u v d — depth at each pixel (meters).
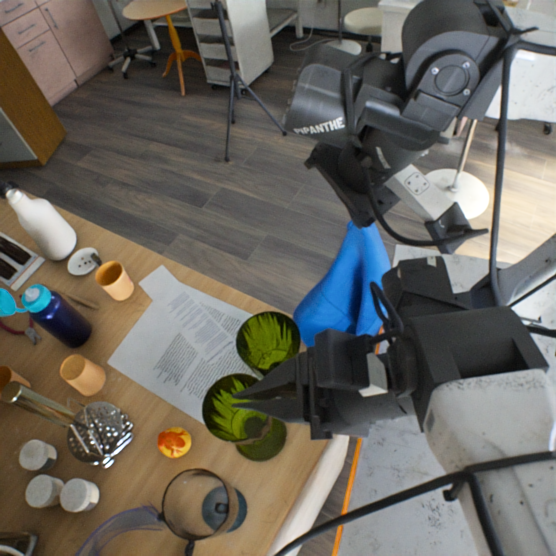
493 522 0.153
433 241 0.299
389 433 0.550
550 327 0.599
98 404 0.619
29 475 0.602
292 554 1.026
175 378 0.670
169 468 0.585
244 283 1.869
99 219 2.282
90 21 3.192
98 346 0.728
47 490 0.544
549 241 0.402
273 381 0.349
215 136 2.582
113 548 0.527
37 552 0.535
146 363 0.694
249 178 2.286
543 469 0.156
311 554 1.208
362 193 0.390
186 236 2.094
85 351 0.726
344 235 1.948
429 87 0.238
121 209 2.301
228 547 0.512
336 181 0.388
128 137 2.748
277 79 2.914
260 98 2.783
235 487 0.557
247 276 1.889
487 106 0.247
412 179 0.343
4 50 2.285
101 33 3.326
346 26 2.369
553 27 0.225
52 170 2.673
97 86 3.345
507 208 1.906
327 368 0.243
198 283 0.779
